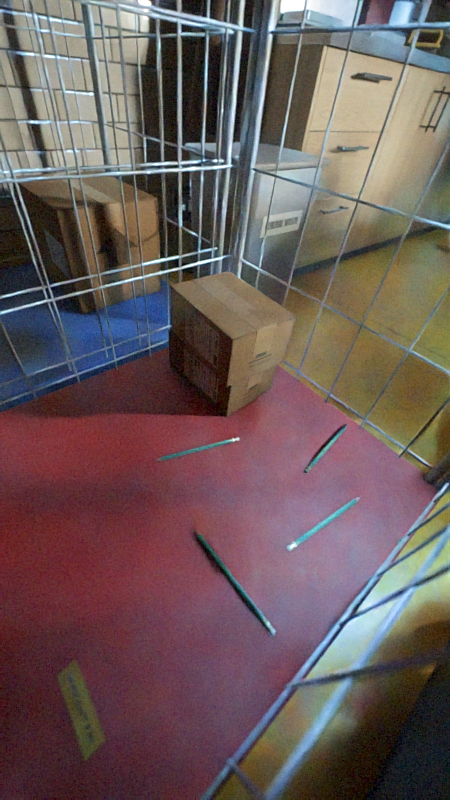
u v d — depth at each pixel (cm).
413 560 72.7
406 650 60.6
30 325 93.4
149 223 96.7
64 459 62.2
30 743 35.8
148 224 96.7
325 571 51.0
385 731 52.6
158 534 53.3
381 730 52.7
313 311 152.8
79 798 33.4
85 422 69.1
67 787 33.8
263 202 102.4
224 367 60.7
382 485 63.3
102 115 106.8
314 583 49.7
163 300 109.7
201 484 60.5
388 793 37.8
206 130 129.5
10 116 110.3
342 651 59.8
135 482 59.8
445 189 219.9
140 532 53.3
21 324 93.4
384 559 53.1
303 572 50.7
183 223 156.1
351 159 141.1
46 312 99.0
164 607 46.0
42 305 101.7
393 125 145.5
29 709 37.7
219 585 48.5
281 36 110.4
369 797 39.9
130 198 91.7
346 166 141.8
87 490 57.9
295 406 77.4
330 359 125.9
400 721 53.6
